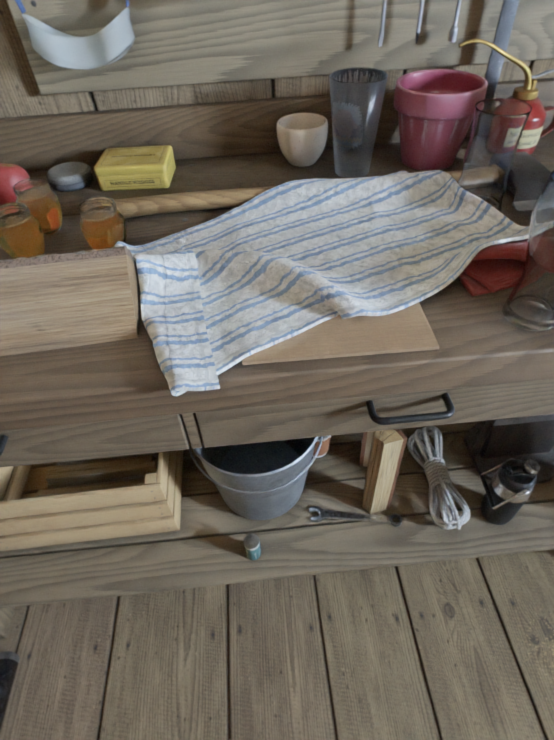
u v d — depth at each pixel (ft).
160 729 3.240
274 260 1.825
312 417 2.025
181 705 3.332
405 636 3.585
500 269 1.884
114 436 1.997
